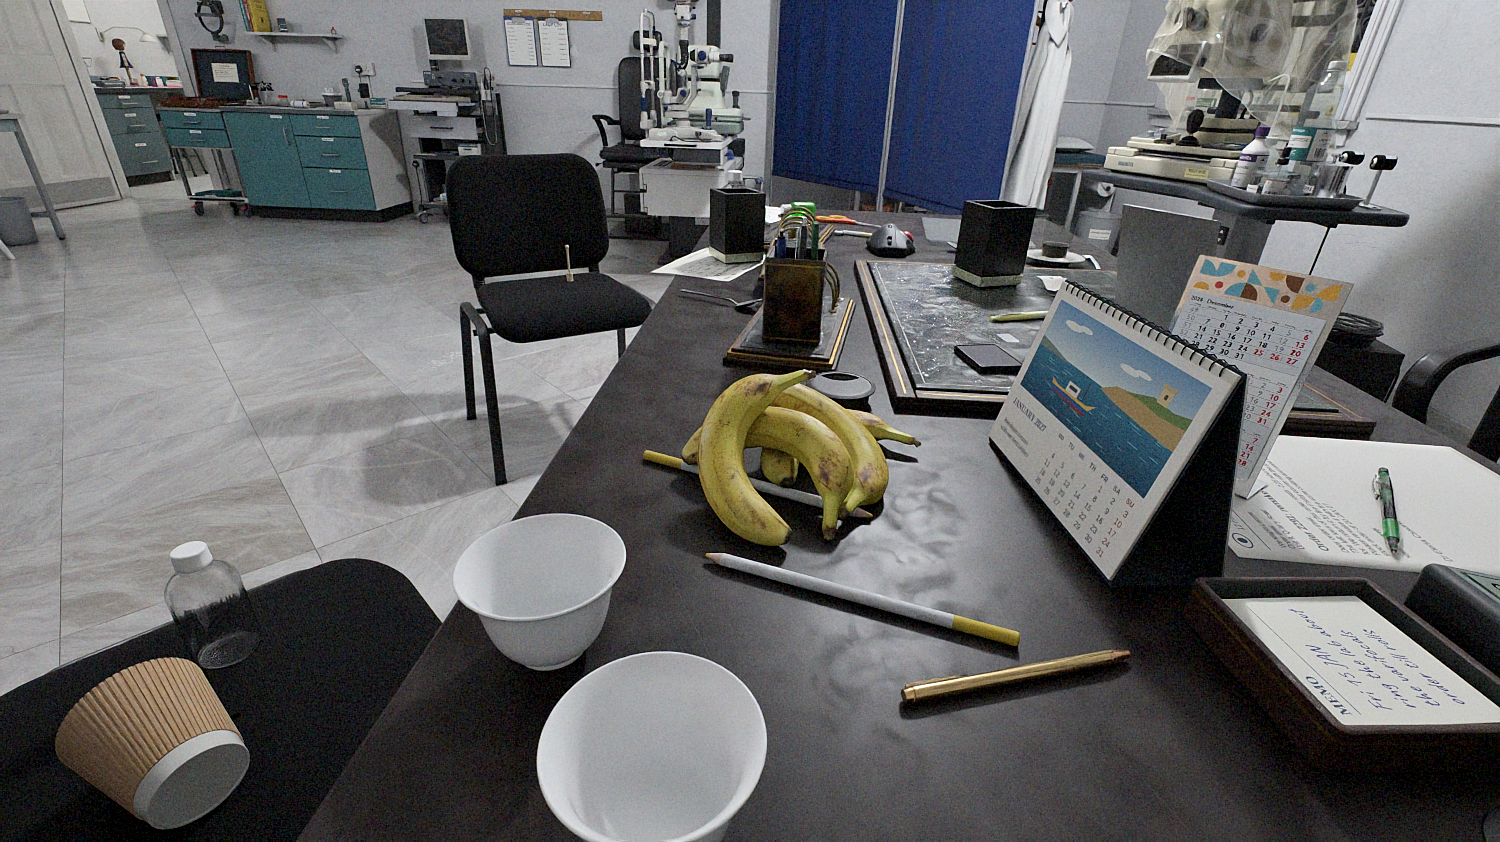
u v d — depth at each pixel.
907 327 0.863
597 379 2.612
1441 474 0.588
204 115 4.961
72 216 5.155
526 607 0.391
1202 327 0.560
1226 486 0.416
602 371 2.686
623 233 5.034
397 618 0.789
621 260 4.364
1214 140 2.126
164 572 1.545
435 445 2.111
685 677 0.298
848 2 4.169
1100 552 0.452
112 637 1.365
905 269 1.143
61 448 2.032
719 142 3.366
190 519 1.730
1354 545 0.490
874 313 0.921
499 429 1.876
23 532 1.663
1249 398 0.535
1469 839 0.296
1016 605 0.423
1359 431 0.654
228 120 4.946
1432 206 2.383
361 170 5.034
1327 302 0.499
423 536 1.692
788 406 0.566
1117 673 0.375
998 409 0.672
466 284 3.760
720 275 1.134
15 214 4.229
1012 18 3.068
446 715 0.339
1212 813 0.303
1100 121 5.028
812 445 0.506
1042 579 0.446
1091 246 1.439
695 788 0.295
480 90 4.867
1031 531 0.495
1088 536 0.466
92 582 1.509
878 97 4.154
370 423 2.232
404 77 5.249
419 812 0.294
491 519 1.765
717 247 1.215
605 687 0.291
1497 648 0.360
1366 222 1.622
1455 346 1.004
